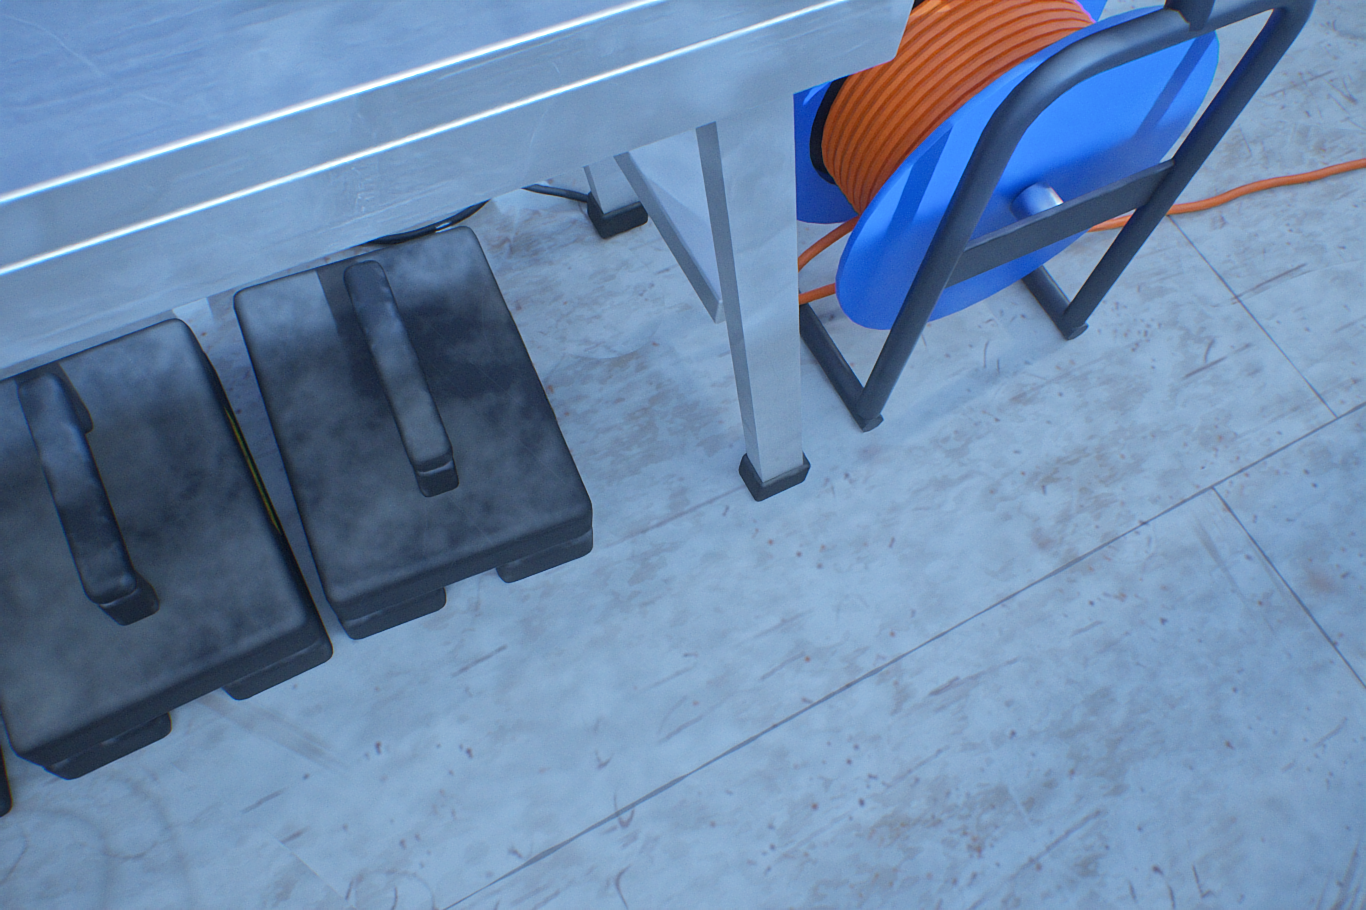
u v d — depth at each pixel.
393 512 0.678
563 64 0.302
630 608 0.747
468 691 0.714
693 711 0.720
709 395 0.823
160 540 0.658
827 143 0.724
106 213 0.270
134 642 0.631
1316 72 1.027
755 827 0.692
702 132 0.424
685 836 0.686
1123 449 0.834
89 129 0.263
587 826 0.684
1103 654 0.761
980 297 0.822
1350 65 1.035
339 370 0.717
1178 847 0.709
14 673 0.618
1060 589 0.780
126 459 0.678
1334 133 0.995
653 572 0.759
